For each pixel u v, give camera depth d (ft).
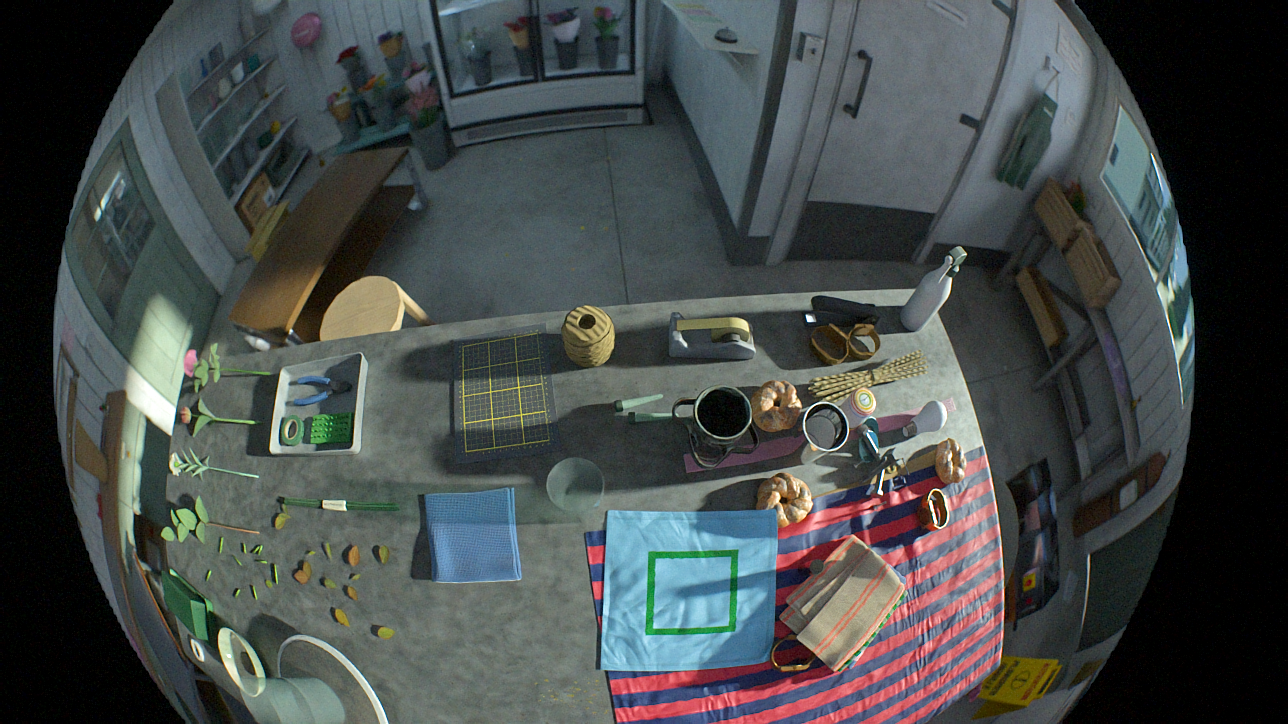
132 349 3.295
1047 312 5.313
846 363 2.520
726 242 6.804
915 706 1.331
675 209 7.348
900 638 1.632
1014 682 2.044
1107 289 3.066
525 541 2.041
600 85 7.706
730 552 1.991
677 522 2.086
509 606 1.864
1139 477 1.770
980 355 5.904
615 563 1.986
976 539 1.858
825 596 1.766
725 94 5.540
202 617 1.255
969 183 4.986
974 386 5.607
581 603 1.886
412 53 7.895
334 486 2.123
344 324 3.807
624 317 2.685
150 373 3.957
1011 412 5.310
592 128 8.721
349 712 1.265
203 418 2.161
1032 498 3.071
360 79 7.502
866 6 2.801
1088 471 3.725
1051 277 5.513
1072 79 1.916
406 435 2.307
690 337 2.529
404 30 7.217
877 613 1.639
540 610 1.862
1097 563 2.768
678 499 2.151
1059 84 2.288
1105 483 3.283
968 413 2.309
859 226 6.038
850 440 2.274
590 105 8.122
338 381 2.410
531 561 1.990
